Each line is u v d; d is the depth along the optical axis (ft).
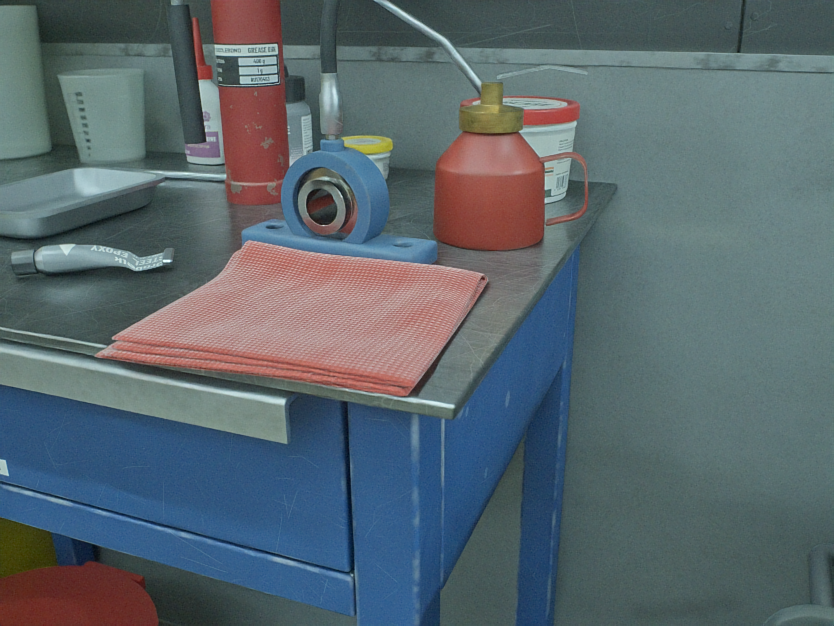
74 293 1.649
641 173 2.557
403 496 1.402
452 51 1.871
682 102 2.441
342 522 1.474
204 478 1.564
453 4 2.587
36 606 3.170
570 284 2.568
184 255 1.886
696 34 2.363
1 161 3.007
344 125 2.870
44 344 1.455
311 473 1.460
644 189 2.571
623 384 2.825
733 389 2.689
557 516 2.945
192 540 1.638
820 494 2.704
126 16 3.039
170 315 1.460
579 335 2.822
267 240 1.877
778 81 2.327
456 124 2.721
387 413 1.354
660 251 2.620
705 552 2.935
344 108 2.847
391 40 2.701
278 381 1.288
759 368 2.634
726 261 2.555
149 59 3.067
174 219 2.192
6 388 1.687
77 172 2.431
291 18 2.803
